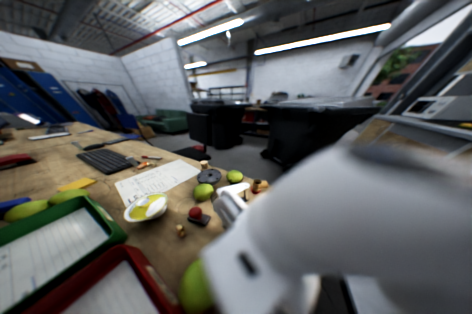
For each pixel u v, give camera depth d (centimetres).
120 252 22.3
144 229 28.1
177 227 25.9
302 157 120.3
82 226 28.0
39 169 52.8
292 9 306.7
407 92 193.1
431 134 83.0
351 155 5.8
